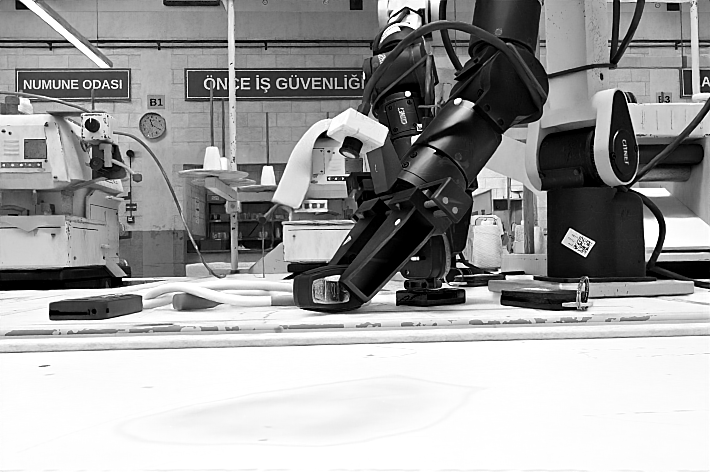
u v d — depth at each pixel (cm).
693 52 162.0
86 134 105.5
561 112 66.1
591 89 64.1
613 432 20.2
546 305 48.5
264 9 921.0
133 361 35.6
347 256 52.8
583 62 64.4
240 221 1198.2
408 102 75.0
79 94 903.1
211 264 429.2
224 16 917.3
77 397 26.6
